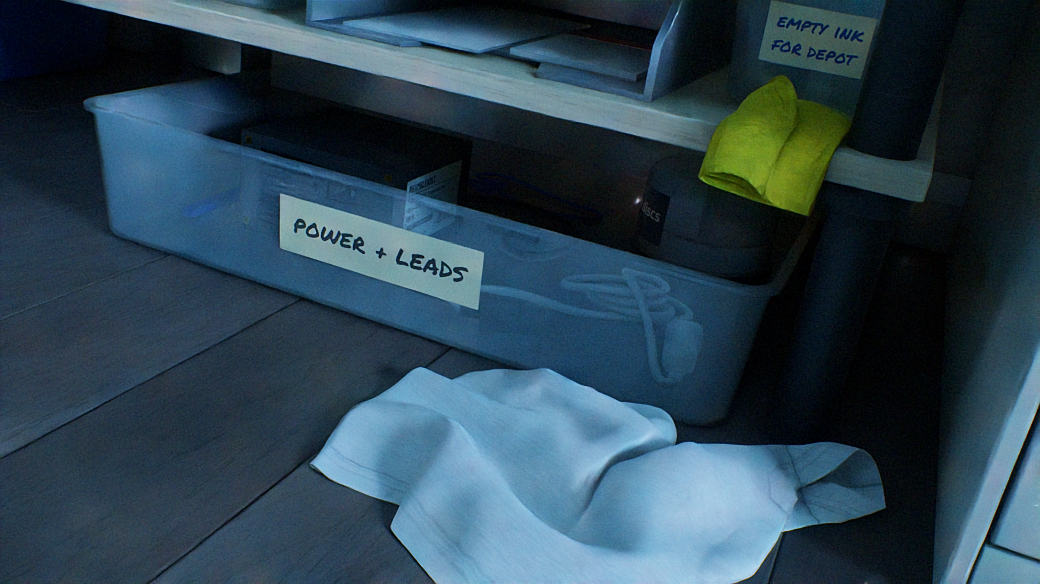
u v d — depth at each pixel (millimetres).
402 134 879
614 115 592
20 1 1176
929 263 1049
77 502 485
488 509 487
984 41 1020
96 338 641
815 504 571
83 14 1270
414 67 635
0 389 569
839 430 669
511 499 495
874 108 544
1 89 1161
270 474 530
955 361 713
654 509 488
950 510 533
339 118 900
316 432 574
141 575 445
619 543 475
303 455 551
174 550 463
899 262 1037
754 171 535
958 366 687
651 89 598
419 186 815
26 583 430
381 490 528
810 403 611
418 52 648
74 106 1140
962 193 1066
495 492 498
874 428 679
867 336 833
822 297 588
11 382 578
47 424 544
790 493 567
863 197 552
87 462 516
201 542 473
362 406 583
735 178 540
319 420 587
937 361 805
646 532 474
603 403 579
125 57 1412
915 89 532
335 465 540
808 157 542
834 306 585
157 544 465
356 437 563
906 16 522
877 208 552
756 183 536
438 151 843
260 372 630
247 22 676
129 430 549
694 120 574
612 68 643
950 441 613
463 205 912
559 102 603
